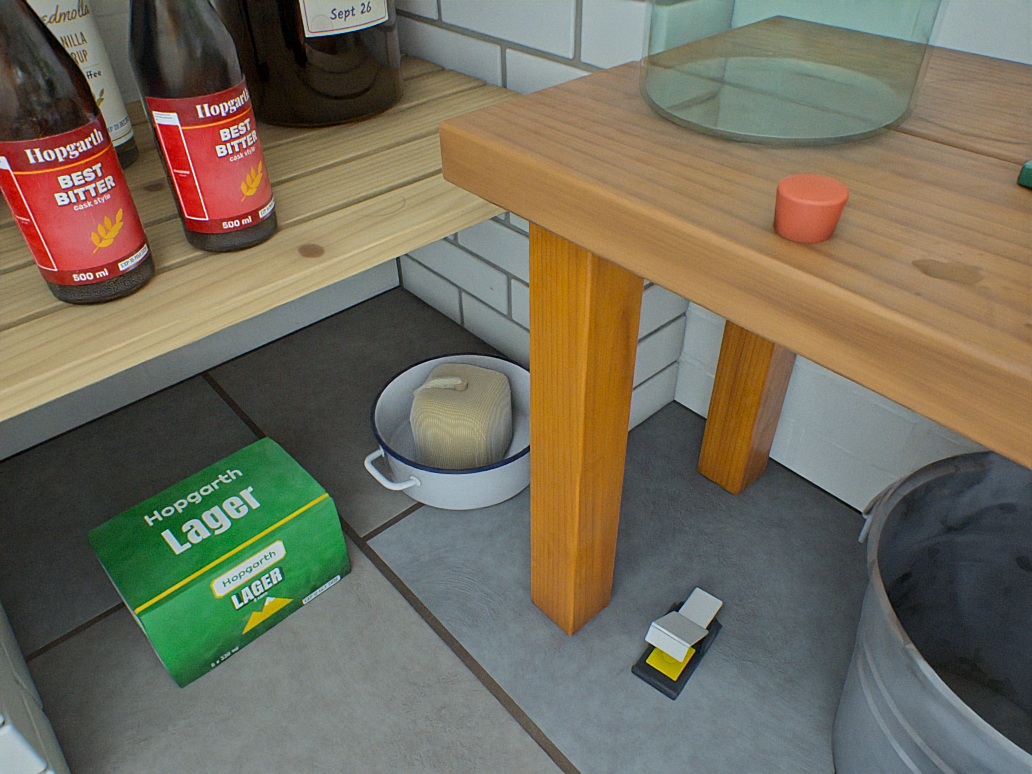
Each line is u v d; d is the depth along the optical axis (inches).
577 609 28.72
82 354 18.36
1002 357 11.20
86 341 18.79
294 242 22.63
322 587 31.27
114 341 18.77
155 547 27.61
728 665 28.64
